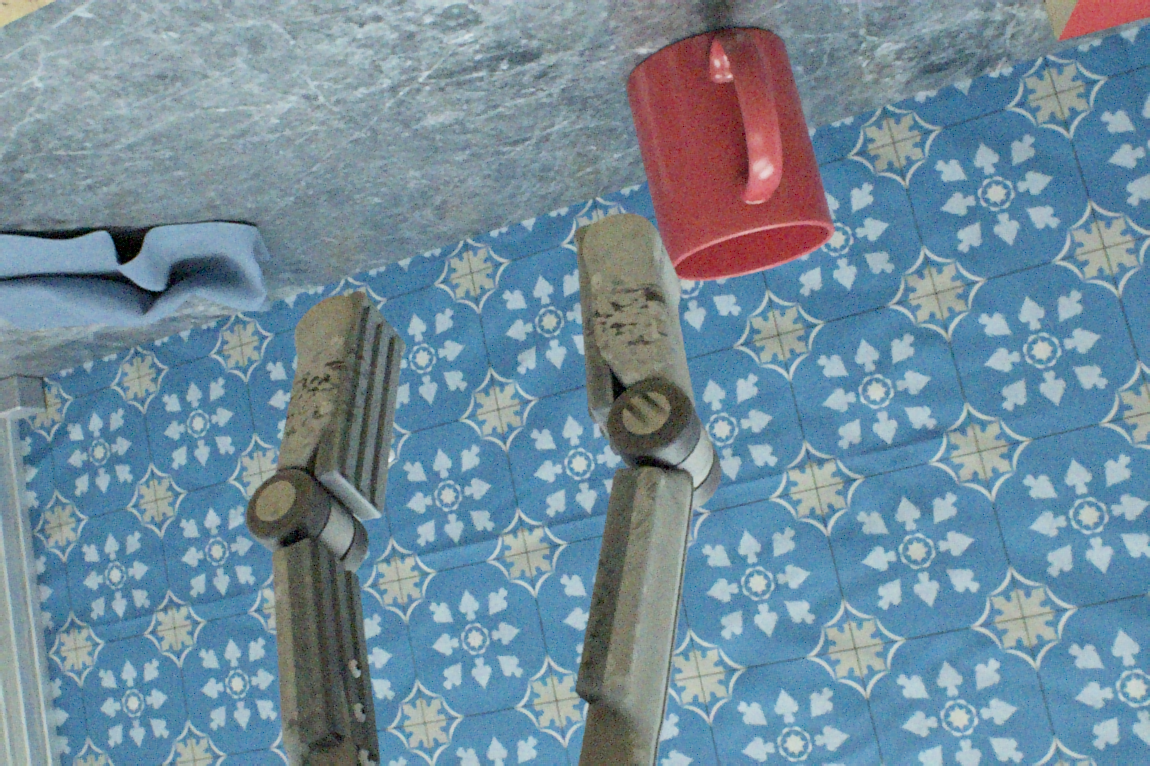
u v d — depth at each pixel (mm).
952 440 594
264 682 724
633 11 452
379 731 692
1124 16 497
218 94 445
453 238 699
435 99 494
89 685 772
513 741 661
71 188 502
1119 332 571
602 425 148
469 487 688
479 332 697
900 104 622
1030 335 586
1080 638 562
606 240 161
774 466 625
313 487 154
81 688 775
